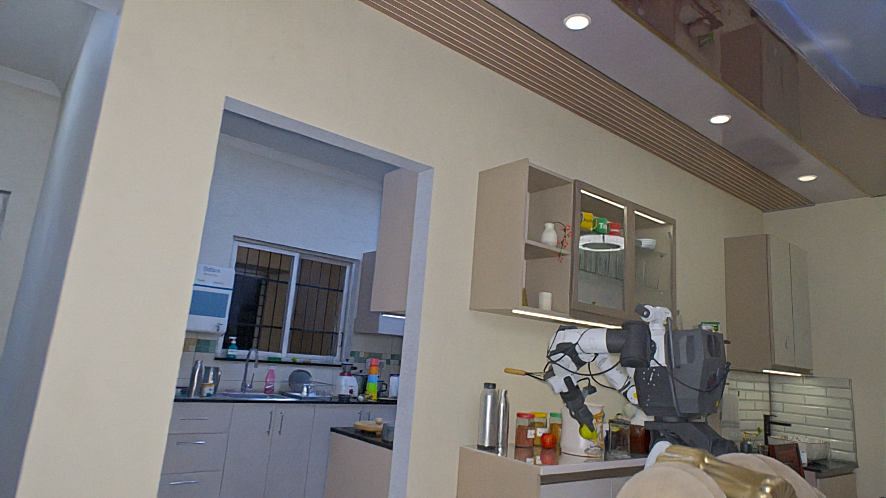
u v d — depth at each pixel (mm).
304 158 5001
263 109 2091
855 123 3143
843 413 4173
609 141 3508
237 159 4687
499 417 2571
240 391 4409
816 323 4419
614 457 2512
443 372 2485
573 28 2468
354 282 5334
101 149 1735
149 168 1815
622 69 2780
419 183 2648
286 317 4889
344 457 2738
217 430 3803
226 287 4293
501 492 2264
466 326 2599
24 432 1672
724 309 4243
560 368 2254
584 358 2394
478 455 2399
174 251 1836
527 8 2365
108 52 1911
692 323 3918
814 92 2848
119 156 1764
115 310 1713
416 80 2565
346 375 4824
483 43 2649
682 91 2948
